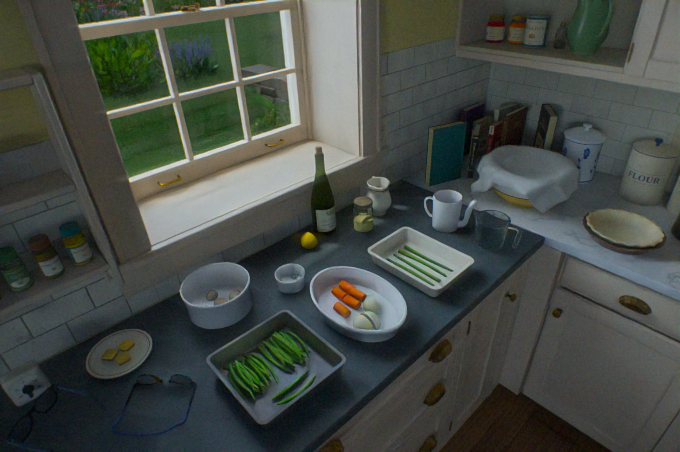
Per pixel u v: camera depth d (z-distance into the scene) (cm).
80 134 91.8
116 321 116.7
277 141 167.0
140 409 93.7
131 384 99.5
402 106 166.6
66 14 81.8
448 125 167.5
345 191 160.0
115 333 111.6
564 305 151.0
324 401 94.0
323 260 137.3
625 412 149.3
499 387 198.8
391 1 141.6
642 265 128.2
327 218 144.0
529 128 197.9
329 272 124.7
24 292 89.9
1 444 87.2
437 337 109.9
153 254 113.6
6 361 100.1
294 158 160.7
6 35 77.9
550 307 158.3
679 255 131.5
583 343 151.4
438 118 186.6
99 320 113.1
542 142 178.7
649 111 159.3
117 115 123.7
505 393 196.0
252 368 101.1
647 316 130.2
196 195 139.0
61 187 85.0
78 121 90.5
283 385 97.7
